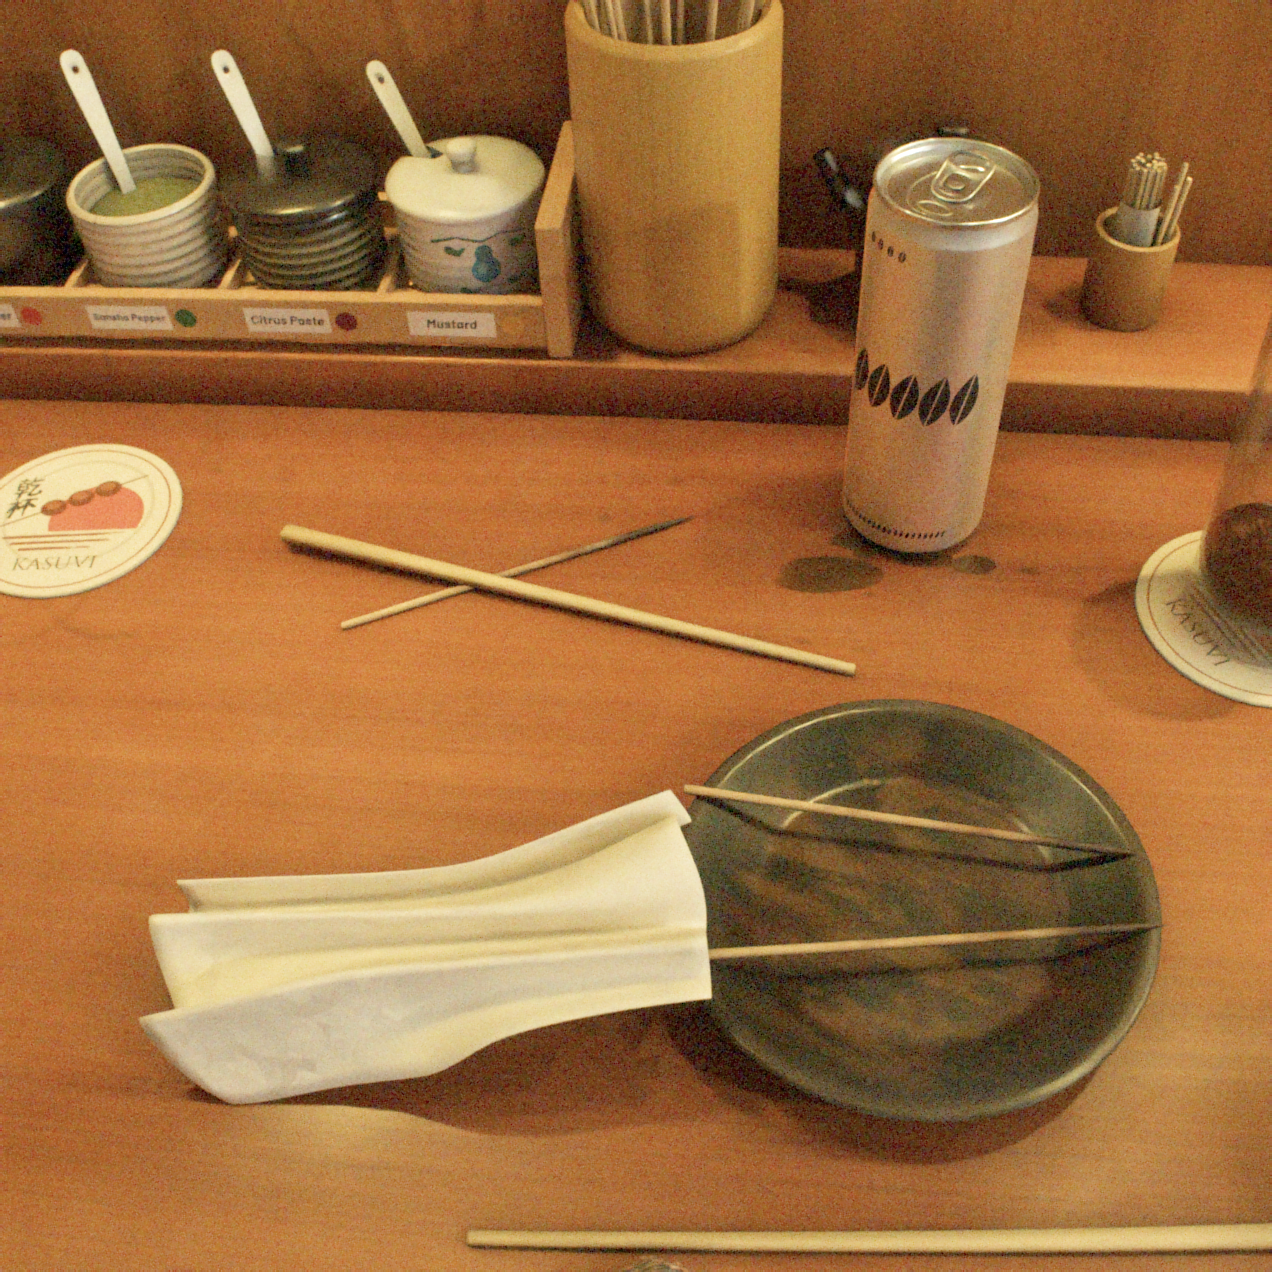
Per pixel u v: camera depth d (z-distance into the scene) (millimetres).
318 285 614
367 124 633
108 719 522
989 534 573
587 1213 397
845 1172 402
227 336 619
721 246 569
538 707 520
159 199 626
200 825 489
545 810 489
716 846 459
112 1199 402
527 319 598
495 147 608
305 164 600
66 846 484
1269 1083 415
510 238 594
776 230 596
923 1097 397
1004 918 445
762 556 568
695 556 569
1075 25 569
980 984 430
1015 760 476
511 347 619
